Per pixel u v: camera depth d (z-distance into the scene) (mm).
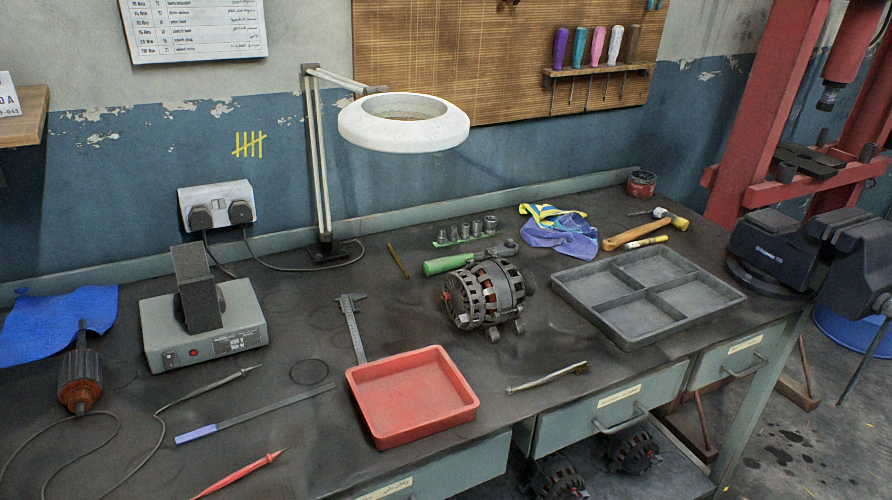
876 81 1814
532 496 1631
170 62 1069
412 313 1176
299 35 1153
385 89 851
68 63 997
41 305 1128
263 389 974
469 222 1525
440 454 941
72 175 1085
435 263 1284
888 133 1817
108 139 1084
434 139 729
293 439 889
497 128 1497
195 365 1015
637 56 1578
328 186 1349
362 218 1410
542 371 1049
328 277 1270
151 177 1154
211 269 1272
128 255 1209
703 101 1824
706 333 1171
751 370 1252
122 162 1115
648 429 1867
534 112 1506
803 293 1290
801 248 1229
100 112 1055
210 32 1057
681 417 2080
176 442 864
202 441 876
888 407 2249
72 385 889
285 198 1313
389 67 1257
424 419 932
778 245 1278
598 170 1753
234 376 983
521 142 1557
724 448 1643
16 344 1033
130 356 1025
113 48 1017
